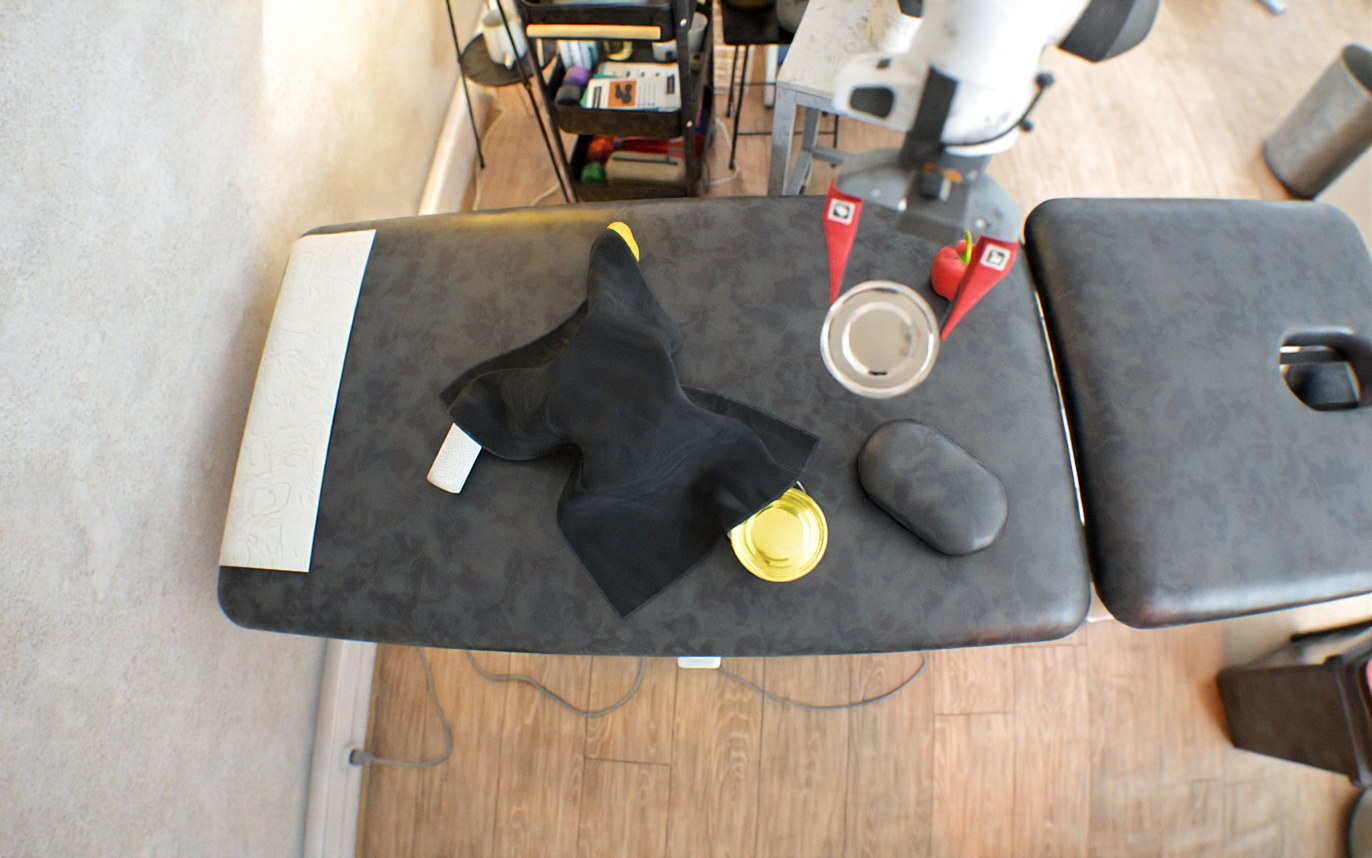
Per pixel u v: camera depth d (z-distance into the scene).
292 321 0.959
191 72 0.875
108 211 0.756
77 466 0.727
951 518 0.717
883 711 1.341
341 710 1.302
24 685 0.613
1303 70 1.946
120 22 0.716
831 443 0.821
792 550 0.727
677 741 1.358
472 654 1.461
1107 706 1.283
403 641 0.806
